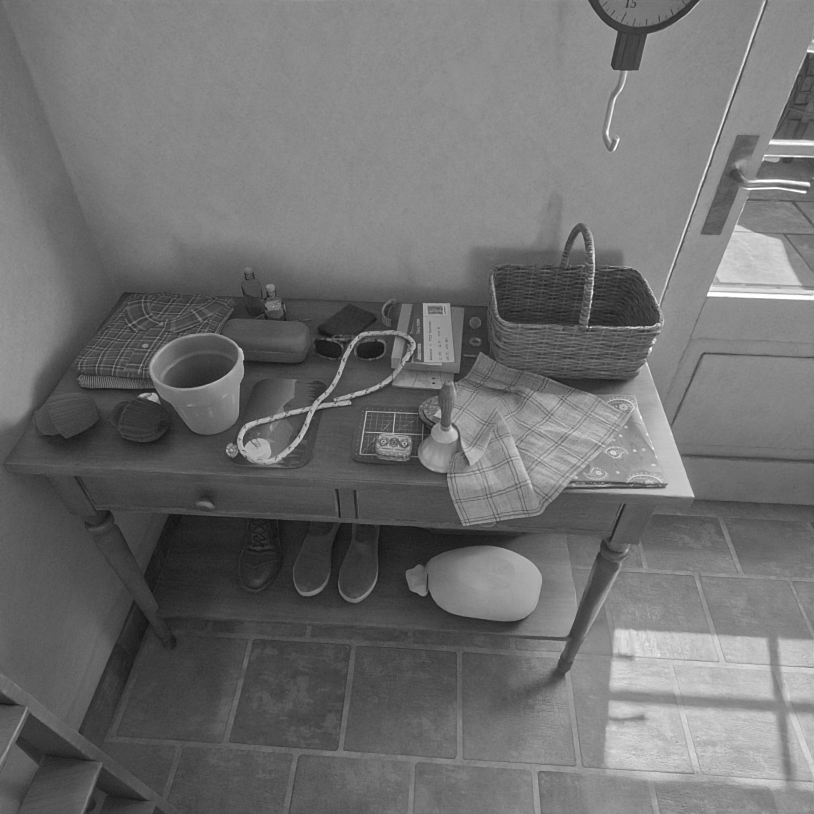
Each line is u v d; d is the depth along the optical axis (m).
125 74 1.050
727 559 1.731
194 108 1.082
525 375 1.119
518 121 1.065
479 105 1.051
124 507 1.098
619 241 1.210
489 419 1.029
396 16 0.967
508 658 1.523
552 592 1.447
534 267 1.181
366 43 0.996
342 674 1.492
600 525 1.050
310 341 1.212
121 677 1.449
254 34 0.996
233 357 1.017
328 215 1.208
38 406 1.115
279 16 0.976
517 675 1.493
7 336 1.026
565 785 1.322
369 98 1.054
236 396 1.004
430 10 0.959
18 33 1.014
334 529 1.530
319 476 0.962
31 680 1.130
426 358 1.122
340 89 1.046
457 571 1.405
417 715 1.424
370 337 1.223
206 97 1.068
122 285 1.352
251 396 1.092
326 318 1.269
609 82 1.014
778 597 1.647
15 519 1.066
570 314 1.244
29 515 1.104
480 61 1.004
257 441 0.963
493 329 1.087
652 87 1.016
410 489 0.962
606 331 1.037
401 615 1.403
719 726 1.411
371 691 1.463
